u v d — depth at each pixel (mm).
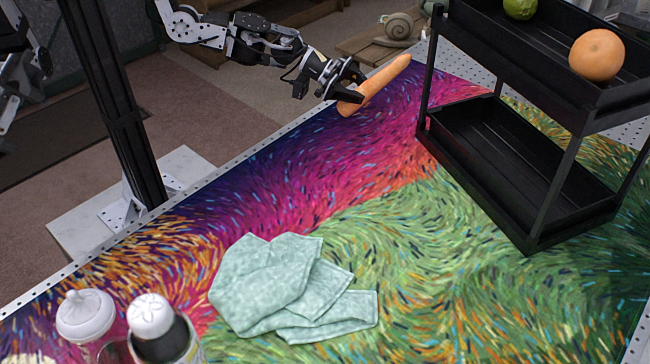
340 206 867
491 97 1010
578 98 606
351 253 787
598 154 968
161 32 2867
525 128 948
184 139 2210
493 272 754
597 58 570
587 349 652
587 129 594
